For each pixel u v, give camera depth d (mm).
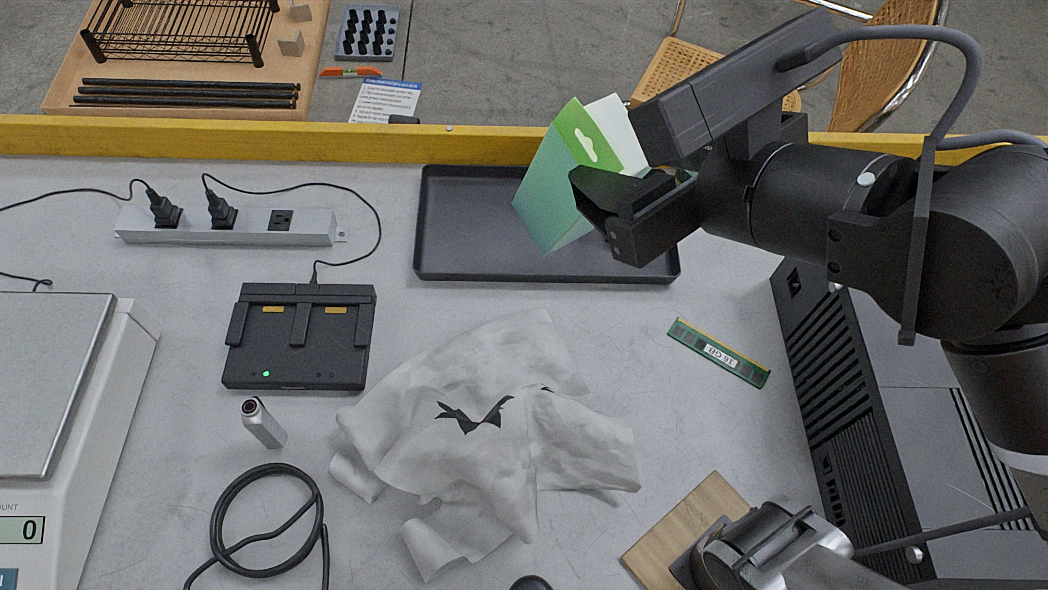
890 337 646
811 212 294
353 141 928
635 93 1352
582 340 826
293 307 808
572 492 728
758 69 308
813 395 753
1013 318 250
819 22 326
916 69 1148
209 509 709
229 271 865
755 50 307
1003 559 542
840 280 286
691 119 291
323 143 932
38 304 712
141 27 2450
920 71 1143
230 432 754
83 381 673
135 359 750
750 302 861
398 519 709
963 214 233
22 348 685
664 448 757
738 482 739
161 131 913
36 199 916
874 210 283
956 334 253
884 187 282
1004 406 259
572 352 817
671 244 351
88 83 2272
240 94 2255
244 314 793
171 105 2248
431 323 833
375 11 2534
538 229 543
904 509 576
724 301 861
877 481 624
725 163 334
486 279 853
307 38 2444
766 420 777
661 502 725
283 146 938
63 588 635
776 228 311
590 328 835
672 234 349
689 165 420
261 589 670
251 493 719
